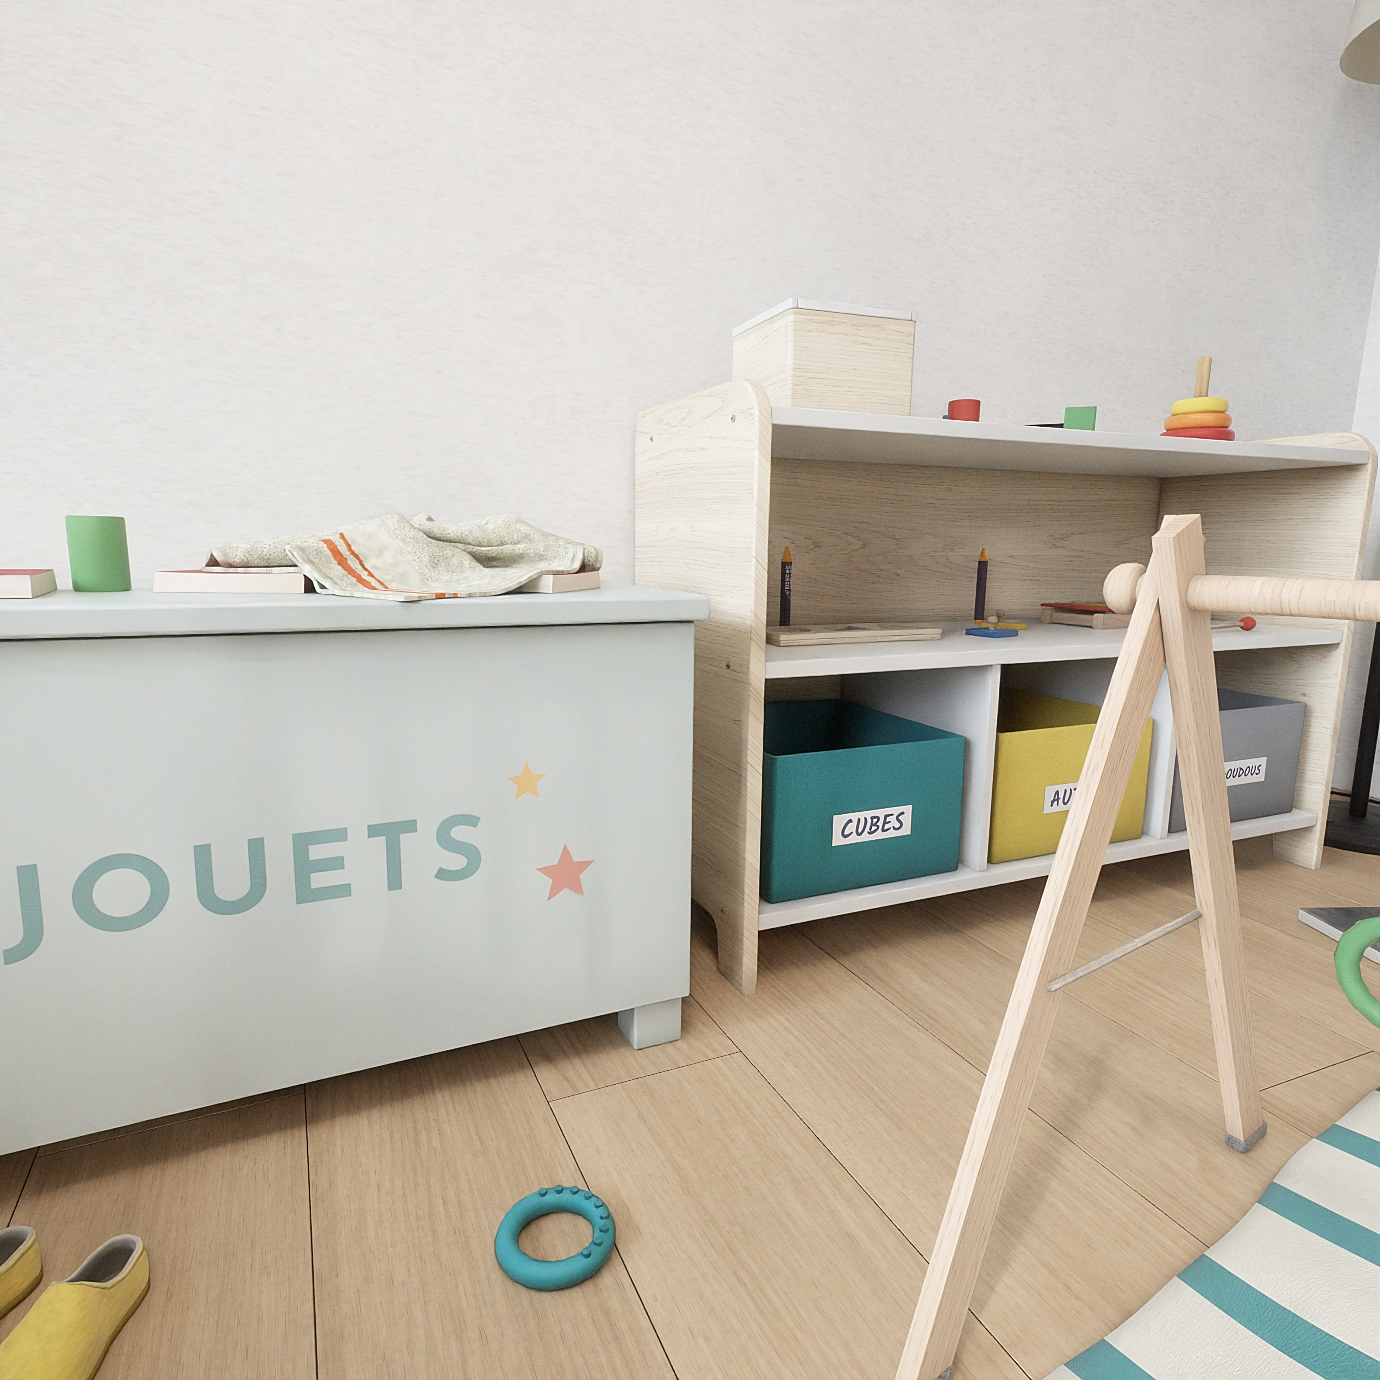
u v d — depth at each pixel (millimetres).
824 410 898
